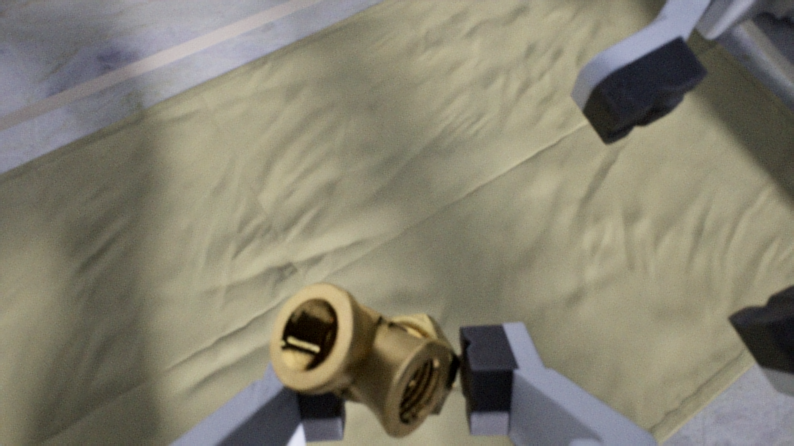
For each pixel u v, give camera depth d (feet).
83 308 1.131
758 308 0.258
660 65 0.263
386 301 1.158
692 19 0.263
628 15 1.586
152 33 1.500
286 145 1.336
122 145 1.322
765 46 0.320
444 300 1.163
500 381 0.271
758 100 1.451
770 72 1.503
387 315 1.144
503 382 0.271
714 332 1.148
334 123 1.372
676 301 1.178
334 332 0.271
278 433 0.261
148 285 1.158
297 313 0.243
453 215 1.260
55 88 1.401
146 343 1.101
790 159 1.363
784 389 0.243
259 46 1.489
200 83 1.422
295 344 0.244
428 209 1.265
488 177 1.311
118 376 1.069
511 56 1.496
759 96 1.457
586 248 1.231
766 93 1.463
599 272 1.204
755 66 1.511
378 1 1.585
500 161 1.333
